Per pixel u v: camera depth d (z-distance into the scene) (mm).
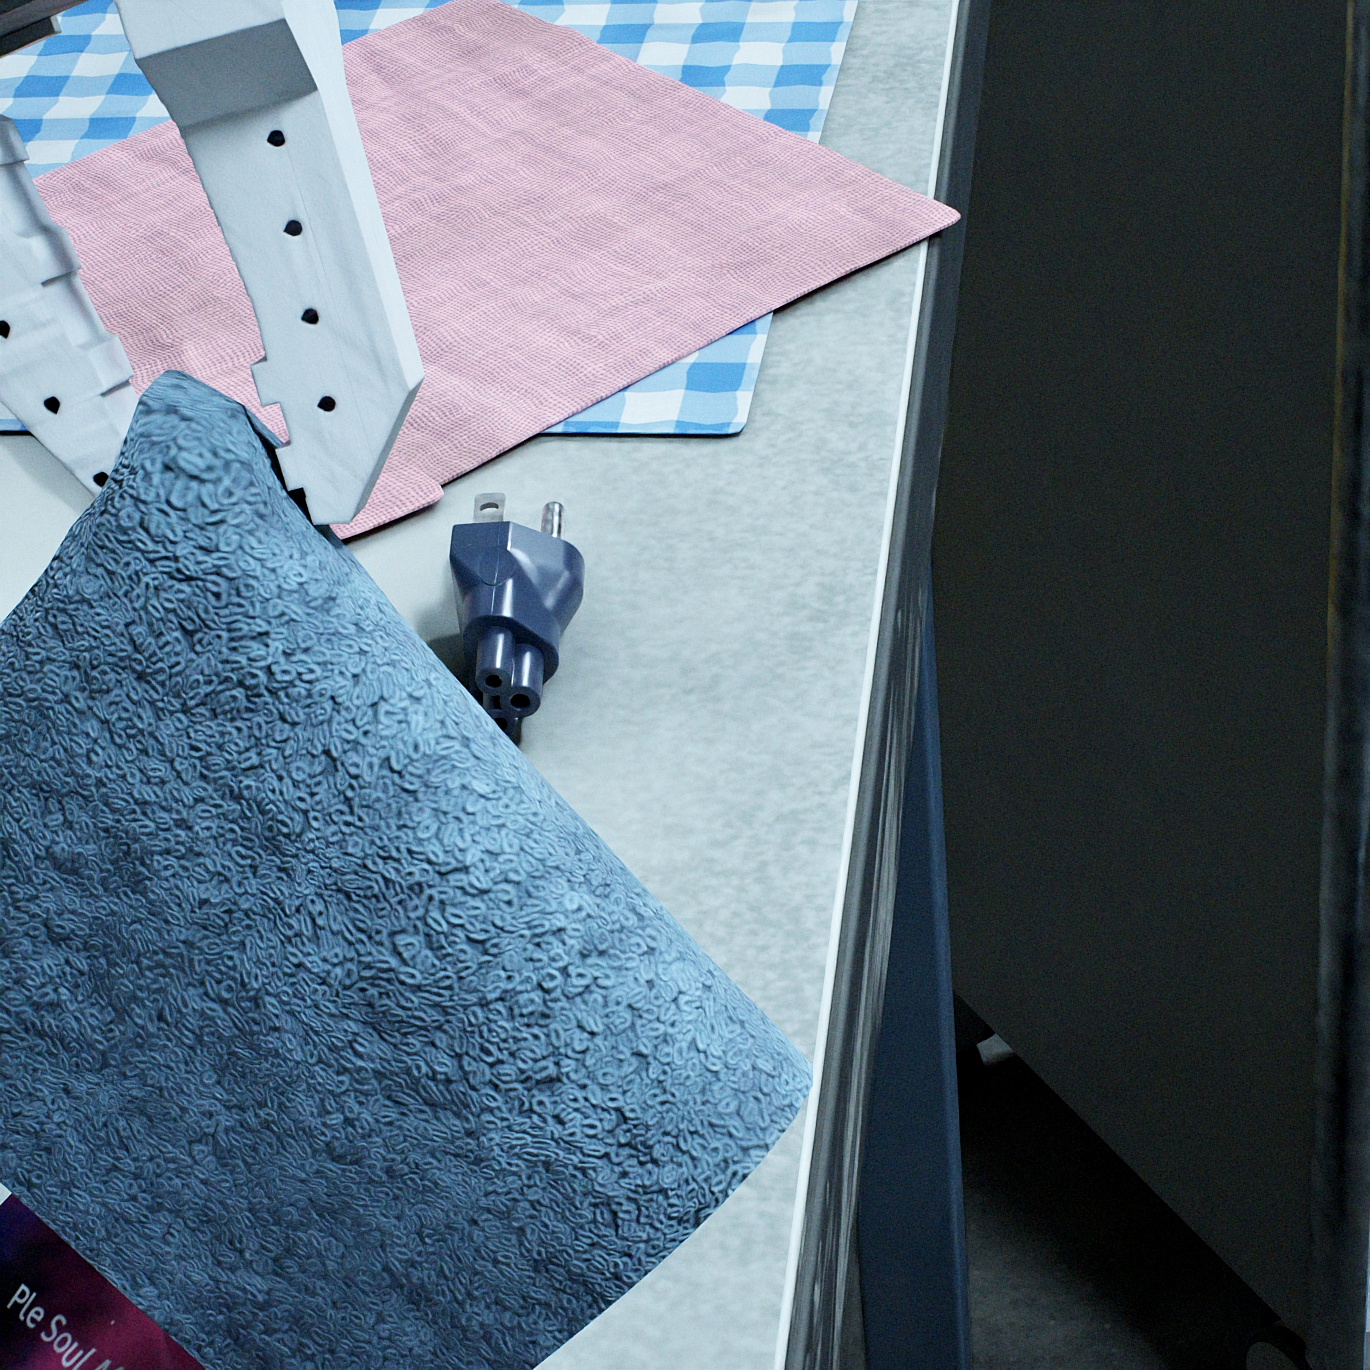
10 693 405
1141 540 1470
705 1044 401
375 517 727
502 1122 403
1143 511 1460
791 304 792
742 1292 543
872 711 665
